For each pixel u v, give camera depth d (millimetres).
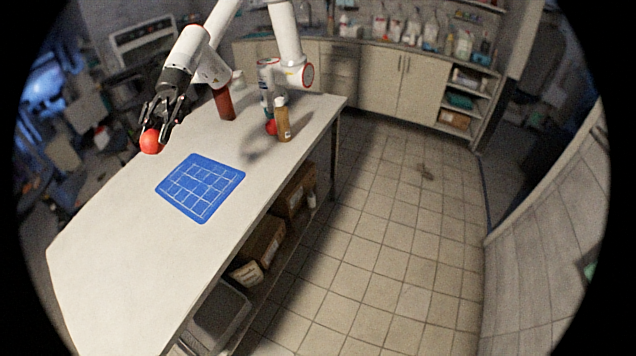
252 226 528
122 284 372
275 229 973
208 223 519
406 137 2071
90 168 2034
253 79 2663
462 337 774
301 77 790
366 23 2058
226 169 662
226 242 479
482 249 1137
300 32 2367
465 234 1243
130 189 618
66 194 1679
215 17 504
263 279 926
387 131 2152
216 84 517
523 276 647
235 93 1122
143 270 408
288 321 966
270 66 691
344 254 1246
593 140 378
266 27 2583
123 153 2198
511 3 1005
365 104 2230
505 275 795
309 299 1055
